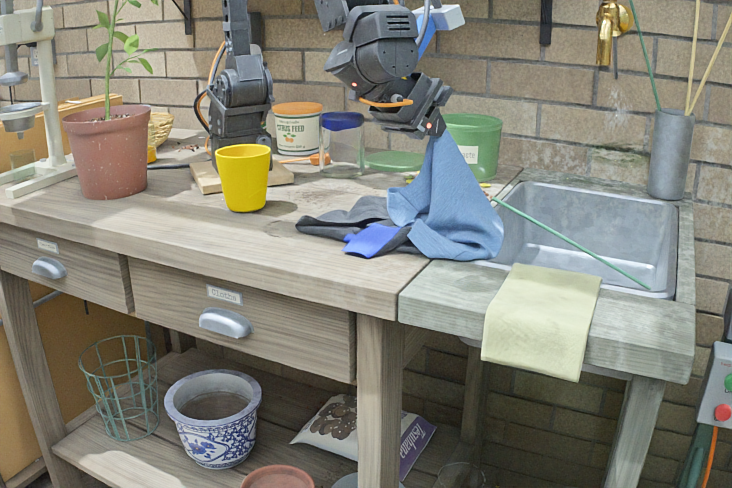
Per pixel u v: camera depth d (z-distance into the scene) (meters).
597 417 1.373
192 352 1.787
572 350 0.629
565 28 1.130
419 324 0.716
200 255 0.838
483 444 1.542
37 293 1.450
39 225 1.001
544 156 1.233
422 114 0.747
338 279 0.750
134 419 1.488
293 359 0.870
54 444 1.380
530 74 1.189
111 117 1.092
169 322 0.968
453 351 1.487
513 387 1.455
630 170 1.161
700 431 0.910
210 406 1.441
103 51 1.057
